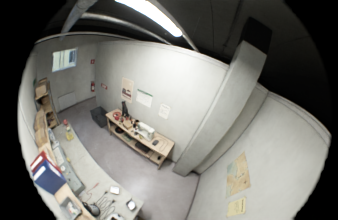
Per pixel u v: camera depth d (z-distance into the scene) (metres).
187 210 1.407
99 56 2.007
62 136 0.937
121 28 2.602
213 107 1.242
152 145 1.867
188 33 2.326
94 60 2.744
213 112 1.265
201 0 0.607
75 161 0.820
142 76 1.762
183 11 1.065
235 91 1.038
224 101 1.147
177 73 1.500
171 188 1.838
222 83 1.294
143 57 1.581
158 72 1.610
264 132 0.888
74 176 0.576
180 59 1.381
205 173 2.079
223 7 0.595
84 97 3.110
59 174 0.252
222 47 2.425
